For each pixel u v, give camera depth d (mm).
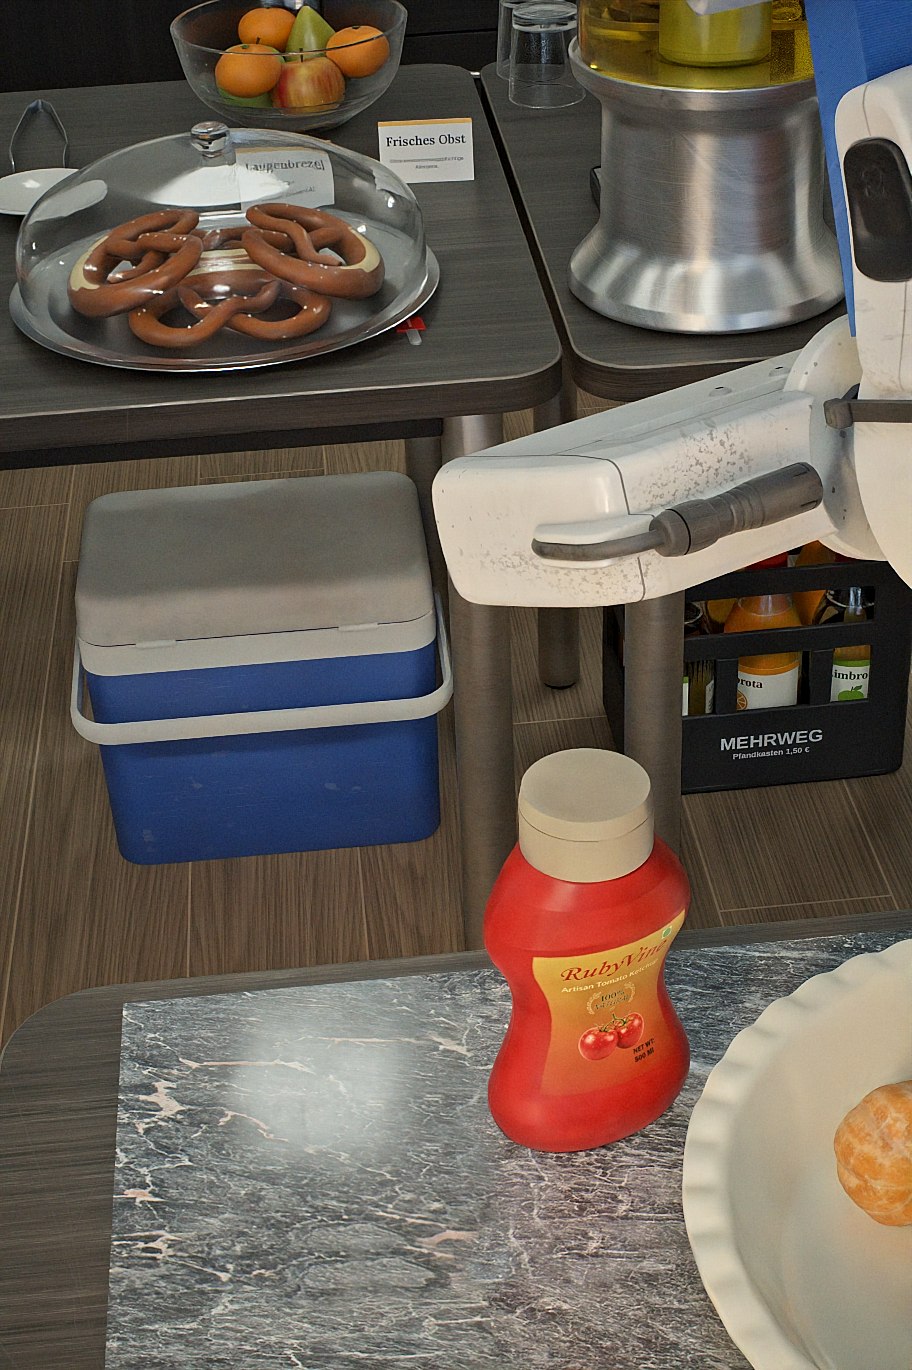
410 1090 953
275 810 2305
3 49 3533
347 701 2234
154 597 2153
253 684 2211
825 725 2356
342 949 2200
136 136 2091
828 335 519
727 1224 809
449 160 1941
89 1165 924
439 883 2286
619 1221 883
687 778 2375
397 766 2287
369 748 2270
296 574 2176
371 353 1631
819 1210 875
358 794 2303
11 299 1716
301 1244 880
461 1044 977
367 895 2274
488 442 1667
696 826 2352
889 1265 849
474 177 1952
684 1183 828
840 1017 912
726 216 1600
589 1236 877
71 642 2736
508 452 526
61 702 2617
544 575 505
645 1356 824
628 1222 882
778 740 2360
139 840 2311
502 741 1824
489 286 1733
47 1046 989
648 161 1597
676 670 1802
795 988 1000
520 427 3205
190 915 2258
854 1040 916
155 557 2218
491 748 1822
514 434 3186
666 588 492
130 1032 993
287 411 1584
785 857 2299
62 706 2610
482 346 1634
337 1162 918
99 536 2262
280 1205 898
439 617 2276
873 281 470
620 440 505
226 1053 978
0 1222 898
